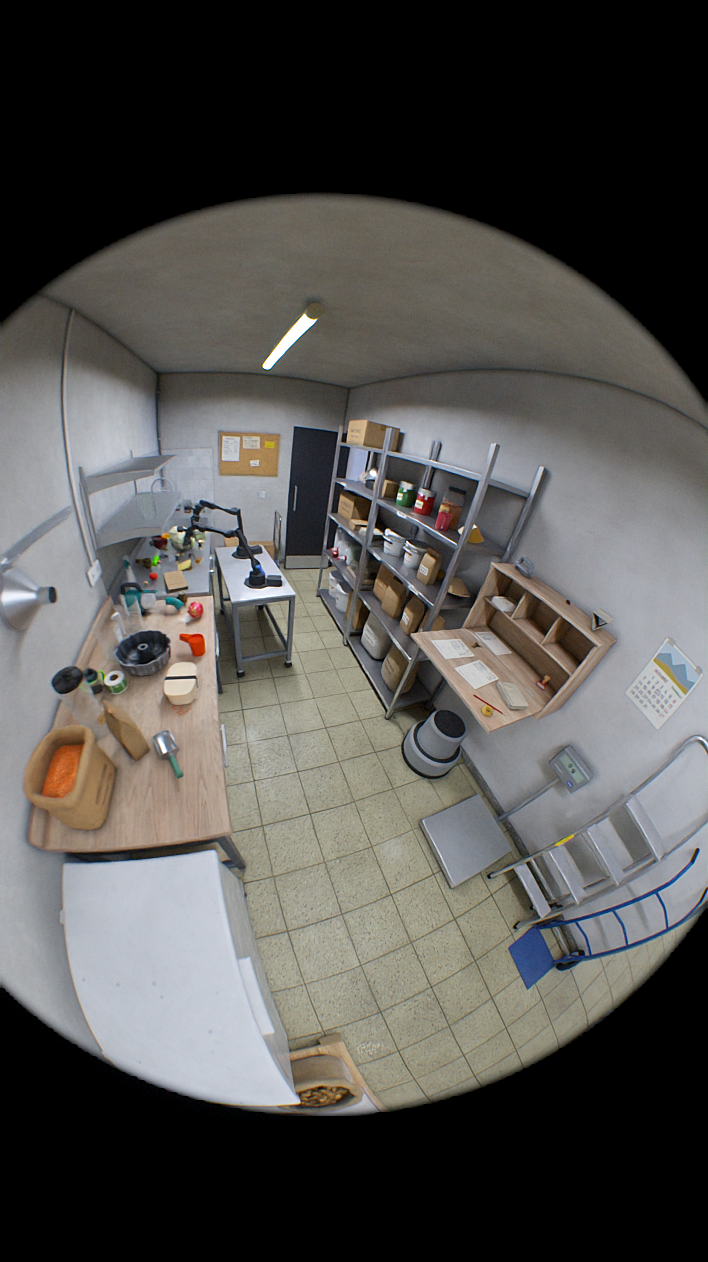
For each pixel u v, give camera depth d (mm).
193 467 3020
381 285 597
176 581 1733
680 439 402
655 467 597
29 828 543
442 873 1407
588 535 1024
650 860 659
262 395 2701
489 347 902
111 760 851
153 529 1401
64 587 1004
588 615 1099
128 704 1039
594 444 842
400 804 1739
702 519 457
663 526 657
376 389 2392
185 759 915
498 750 1721
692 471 418
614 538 901
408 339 1123
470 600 1738
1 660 589
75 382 758
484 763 1844
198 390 2441
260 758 1872
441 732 1736
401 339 1147
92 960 390
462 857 1418
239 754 1871
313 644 2887
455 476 1767
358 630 2975
